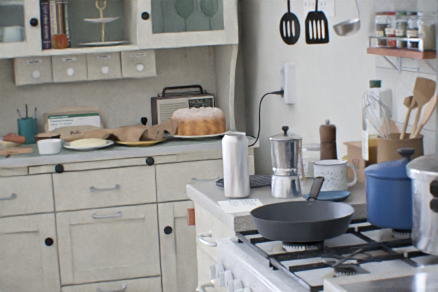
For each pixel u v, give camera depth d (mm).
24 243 3833
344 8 3287
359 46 3194
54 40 3975
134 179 3903
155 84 4354
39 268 3860
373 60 3097
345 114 3356
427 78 2679
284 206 2451
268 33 4085
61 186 3835
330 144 2810
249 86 4404
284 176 2673
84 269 3905
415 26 2778
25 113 4229
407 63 2848
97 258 3913
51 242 3819
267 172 4251
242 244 2428
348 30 3042
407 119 2711
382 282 1849
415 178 2089
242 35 4444
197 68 4392
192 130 3984
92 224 3891
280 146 2656
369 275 1903
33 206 3817
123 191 3898
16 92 4209
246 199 2685
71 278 3888
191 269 4015
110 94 4310
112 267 3924
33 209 3818
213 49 4400
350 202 2587
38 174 3808
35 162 3771
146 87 4346
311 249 2230
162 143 3988
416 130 2606
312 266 2070
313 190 2527
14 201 3796
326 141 2810
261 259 2279
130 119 4346
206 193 2800
